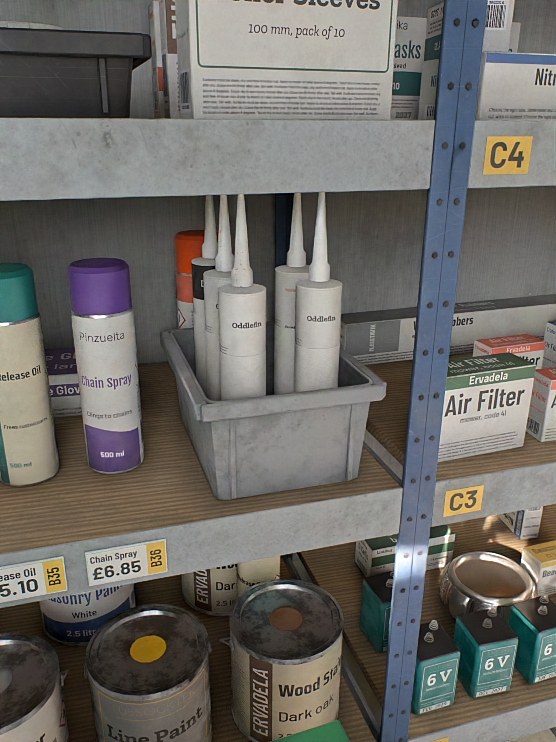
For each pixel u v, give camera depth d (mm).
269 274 1116
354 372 737
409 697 844
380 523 728
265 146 547
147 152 521
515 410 791
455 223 624
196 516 670
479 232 1208
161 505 689
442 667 892
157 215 1027
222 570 1065
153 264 1052
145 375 1040
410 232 1167
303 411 679
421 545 757
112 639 842
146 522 660
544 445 820
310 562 1233
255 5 540
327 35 567
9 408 686
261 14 544
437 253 629
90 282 668
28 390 688
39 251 994
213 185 546
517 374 772
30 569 617
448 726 900
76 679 973
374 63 589
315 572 1205
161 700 765
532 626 945
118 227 1016
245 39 547
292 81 571
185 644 835
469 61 572
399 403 941
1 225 966
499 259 1241
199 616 1097
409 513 734
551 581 1140
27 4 880
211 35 537
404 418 893
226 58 547
